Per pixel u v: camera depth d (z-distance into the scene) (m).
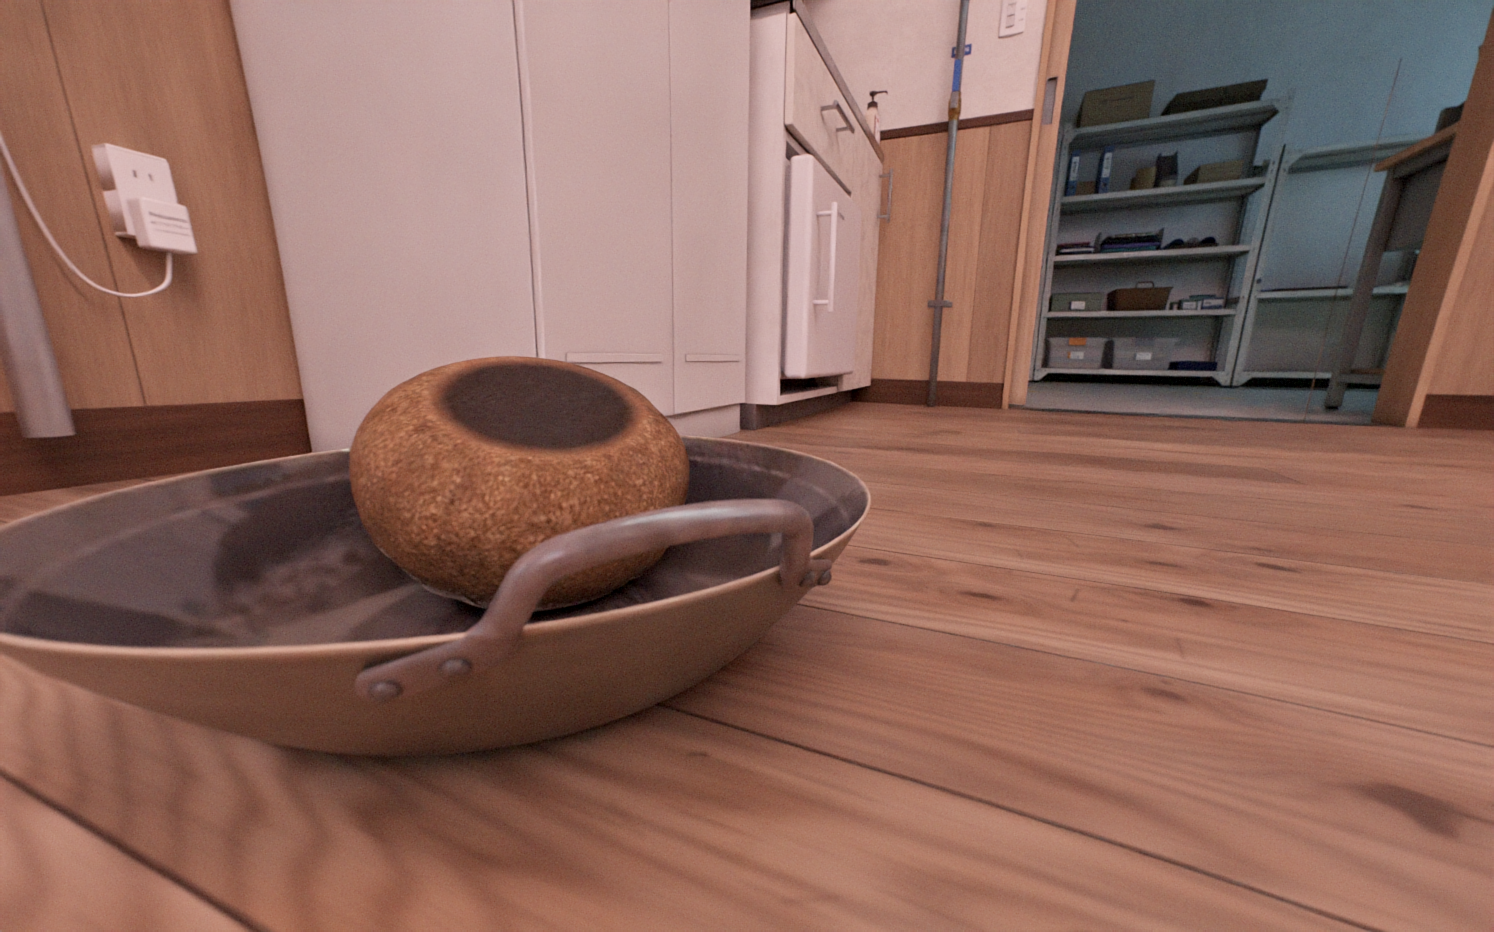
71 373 0.664
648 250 0.827
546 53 0.616
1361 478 0.843
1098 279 4.382
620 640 0.168
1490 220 1.418
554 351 0.671
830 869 0.185
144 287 0.709
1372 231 2.001
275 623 0.307
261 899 0.175
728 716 0.262
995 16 1.714
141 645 0.236
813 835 0.197
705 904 0.172
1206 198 4.015
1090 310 4.066
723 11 0.961
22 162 0.624
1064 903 0.176
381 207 0.714
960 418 1.586
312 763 0.229
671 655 0.191
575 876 0.181
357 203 0.729
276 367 0.836
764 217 1.157
